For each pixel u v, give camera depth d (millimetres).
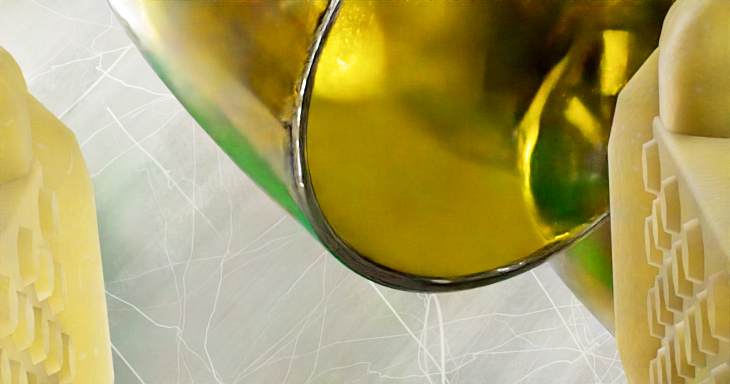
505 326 438
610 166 112
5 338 91
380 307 411
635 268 110
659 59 106
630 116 109
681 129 102
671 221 97
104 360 113
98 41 333
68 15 327
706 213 88
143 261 367
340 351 412
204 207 368
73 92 336
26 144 105
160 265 370
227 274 381
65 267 109
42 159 108
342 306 404
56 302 107
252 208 375
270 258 385
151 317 376
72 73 334
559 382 461
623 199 110
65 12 326
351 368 417
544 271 435
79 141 343
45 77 331
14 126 102
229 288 383
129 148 350
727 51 100
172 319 379
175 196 362
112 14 332
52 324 104
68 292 109
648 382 111
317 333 405
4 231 94
